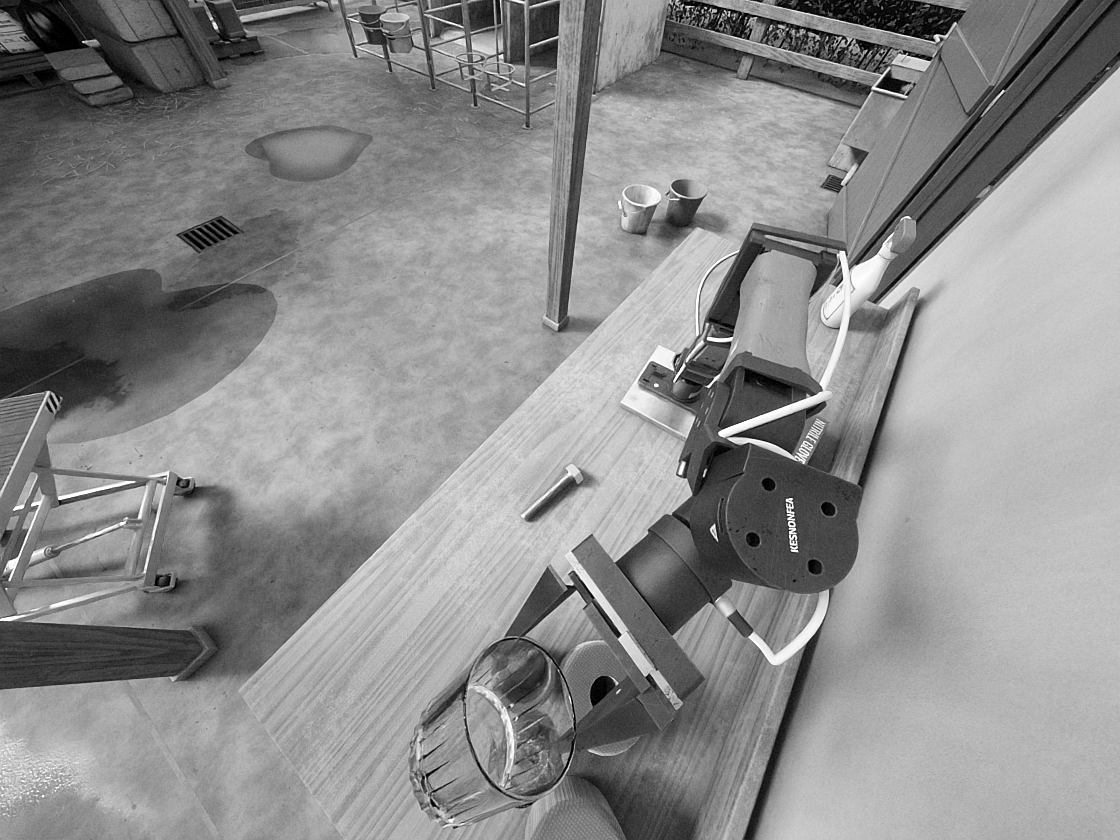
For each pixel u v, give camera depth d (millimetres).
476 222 2667
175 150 2998
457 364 1975
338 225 2571
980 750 299
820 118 3971
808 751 446
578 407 819
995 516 411
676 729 534
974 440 509
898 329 886
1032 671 299
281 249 2407
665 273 1081
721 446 234
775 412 223
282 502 1546
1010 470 430
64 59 3198
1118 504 315
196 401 1781
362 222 2603
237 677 1234
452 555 644
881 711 394
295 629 1313
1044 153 853
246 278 2248
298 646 565
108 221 2476
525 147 3307
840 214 2625
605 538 672
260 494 1559
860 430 739
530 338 2098
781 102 4160
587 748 240
